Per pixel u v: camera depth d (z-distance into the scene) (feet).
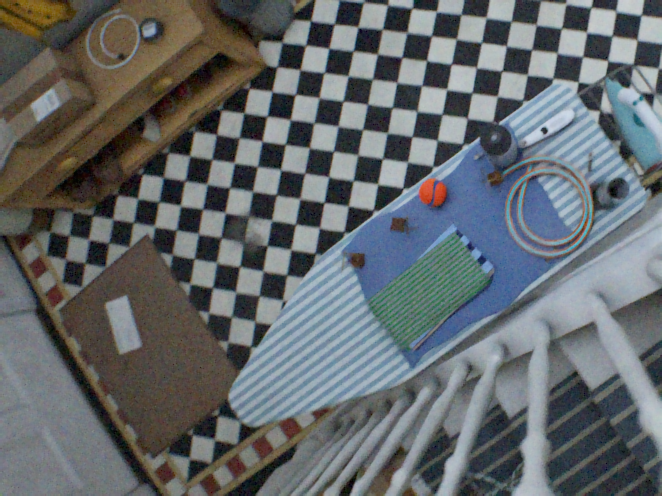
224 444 7.125
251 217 7.235
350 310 4.331
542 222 4.354
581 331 3.710
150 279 7.175
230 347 7.174
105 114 5.757
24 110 5.348
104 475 6.639
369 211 7.240
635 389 1.492
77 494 6.131
